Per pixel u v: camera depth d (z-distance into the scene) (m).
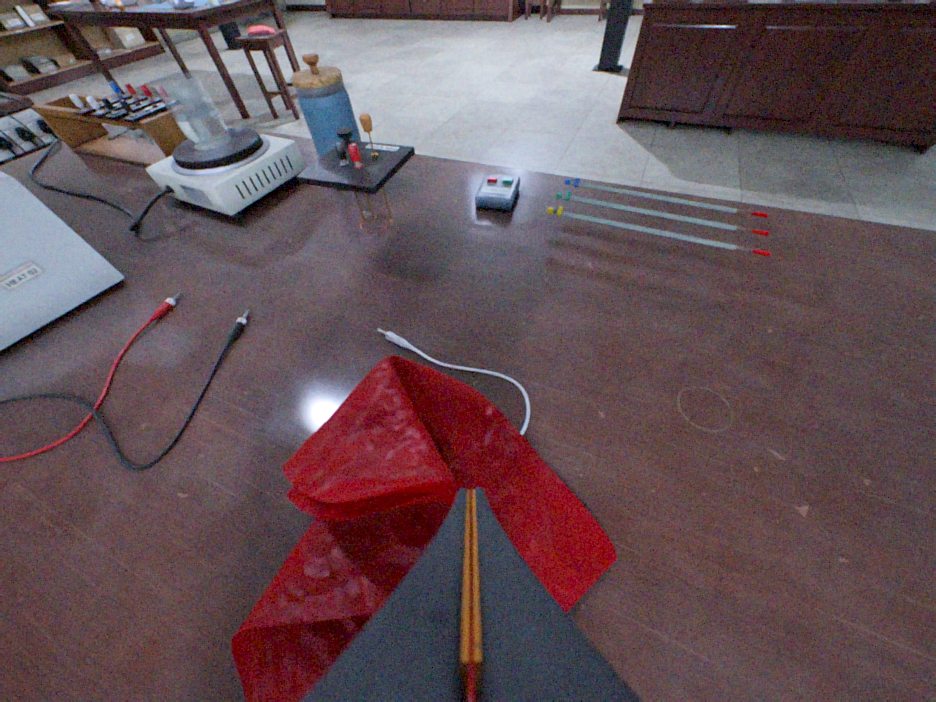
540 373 0.385
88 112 0.723
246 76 4.470
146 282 0.524
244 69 4.691
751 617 0.248
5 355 0.447
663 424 0.340
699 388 0.362
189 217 0.635
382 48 4.988
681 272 0.473
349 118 0.590
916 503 0.286
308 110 0.562
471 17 5.779
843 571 0.261
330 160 0.472
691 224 0.538
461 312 0.449
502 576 0.082
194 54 5.417
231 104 3.805
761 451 0.319
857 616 0.245
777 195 2.137
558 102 3.303
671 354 0.391
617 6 3.397
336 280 0.502
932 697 0.219
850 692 0.223
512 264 0.503
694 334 0.406
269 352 0.425
